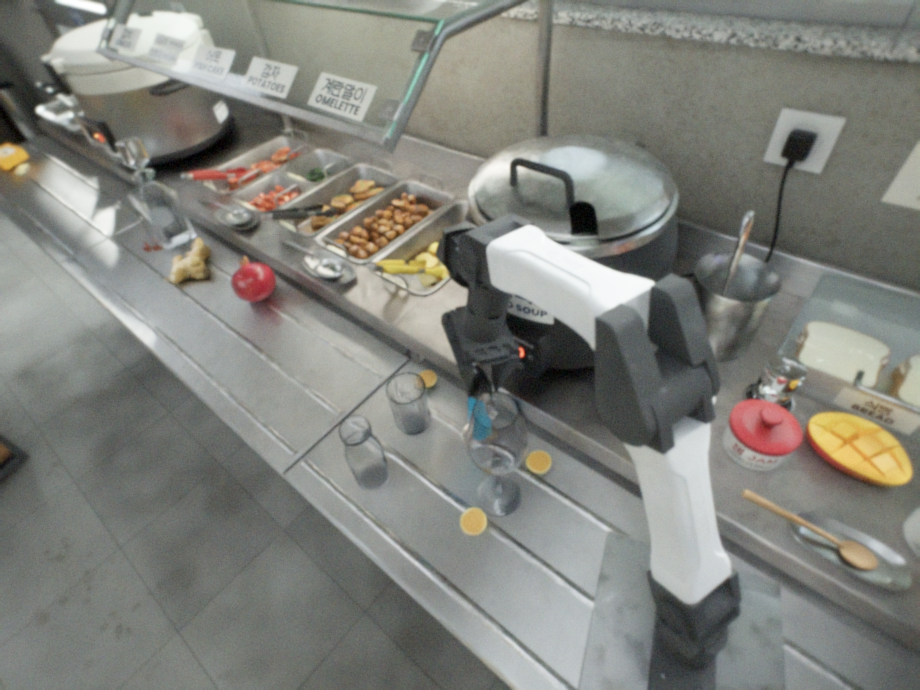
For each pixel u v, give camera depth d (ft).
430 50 2.340
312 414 3.076
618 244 2.213
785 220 2.979
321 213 4.259
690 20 2.715
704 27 2.623
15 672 4.840
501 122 3.916
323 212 4.273
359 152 5.014
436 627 4.730
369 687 4.454
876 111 2.423
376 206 4.357
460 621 2.215
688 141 3.075
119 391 7.214
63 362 7.753
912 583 1.988
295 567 5.248
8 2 9.963
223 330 3.678
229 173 4.961
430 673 4.480
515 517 2.513
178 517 5.770
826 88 2.492
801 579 2.132
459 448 2.814
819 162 2.667
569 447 2.755
